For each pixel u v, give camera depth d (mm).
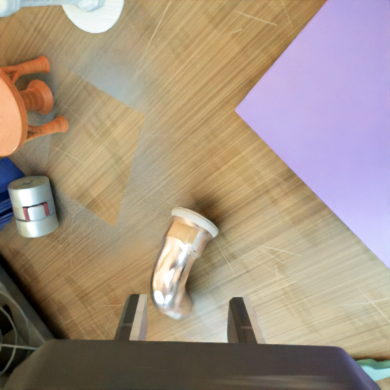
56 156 352
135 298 202
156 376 129
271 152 260
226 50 251
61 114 332
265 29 236
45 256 408
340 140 227
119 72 292
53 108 334
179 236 277
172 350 140
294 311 294
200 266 320
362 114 218
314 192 245
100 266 375
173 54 268
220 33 249
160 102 285
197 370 132
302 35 218
